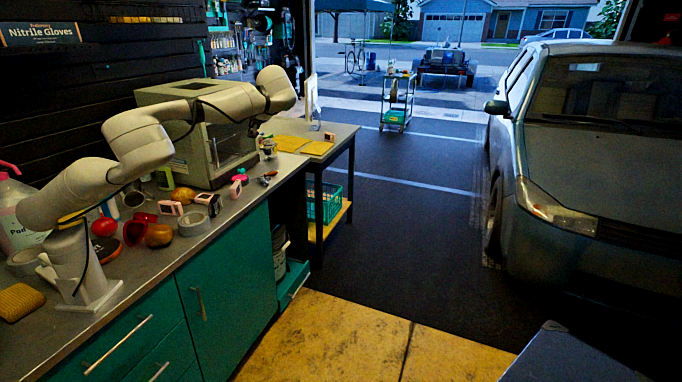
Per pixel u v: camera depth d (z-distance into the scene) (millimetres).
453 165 4057
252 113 712
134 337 985
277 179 1625
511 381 1272
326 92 8150
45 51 1005
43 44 1033
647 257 1543
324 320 1942
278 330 1877
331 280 2237
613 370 1317
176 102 609
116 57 1399
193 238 1180
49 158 1236
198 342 1269
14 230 1039
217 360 1409
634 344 1813
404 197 3305
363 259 2438
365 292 2141
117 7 1367
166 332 1103
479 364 1702
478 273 2314
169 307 1095
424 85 9188
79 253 833
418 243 2621
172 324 1122
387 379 1626
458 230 2790
